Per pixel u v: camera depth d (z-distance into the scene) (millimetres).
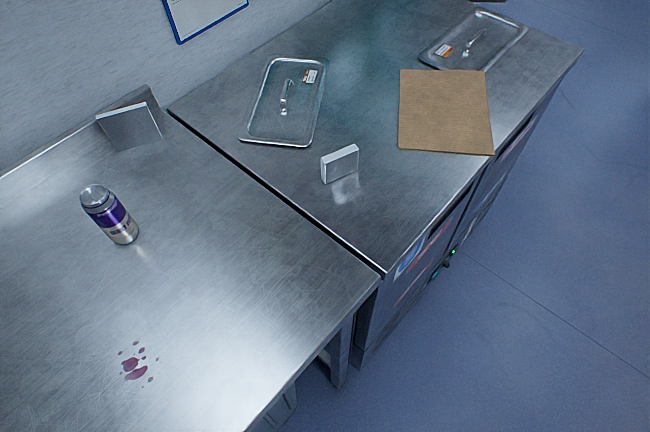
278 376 655
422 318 1638
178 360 670
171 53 998
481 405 1465
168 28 956
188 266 761
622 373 1519
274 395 641
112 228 730
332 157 844
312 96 1046
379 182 896
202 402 635
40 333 696
